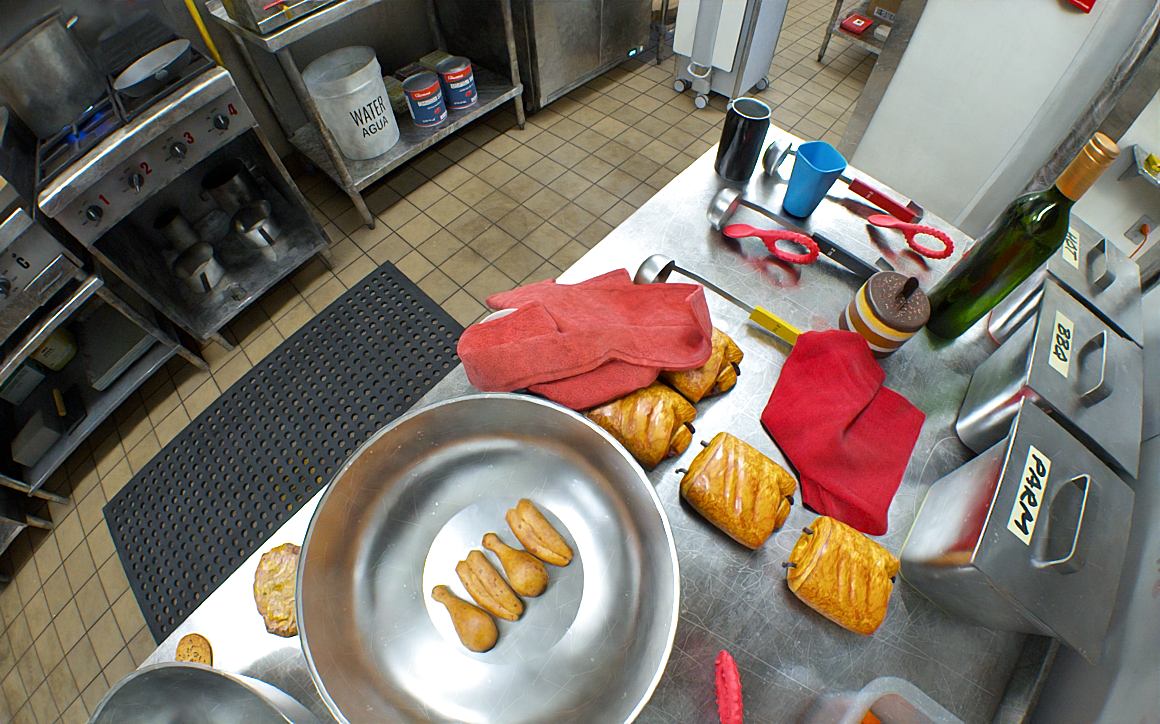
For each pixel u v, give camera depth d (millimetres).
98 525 1213
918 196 1675
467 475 435
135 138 882
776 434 459
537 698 332
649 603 343
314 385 1495
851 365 482
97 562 1147
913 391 488
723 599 389
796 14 3042
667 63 2549
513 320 471
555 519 428
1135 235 1053
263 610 374
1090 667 255
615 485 396
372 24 1887
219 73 968
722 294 539
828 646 360
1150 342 406
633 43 2282
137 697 266
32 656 936
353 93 1482
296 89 1264
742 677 353
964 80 1252
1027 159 1246
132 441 1382
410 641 359
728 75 2103
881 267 578
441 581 399
